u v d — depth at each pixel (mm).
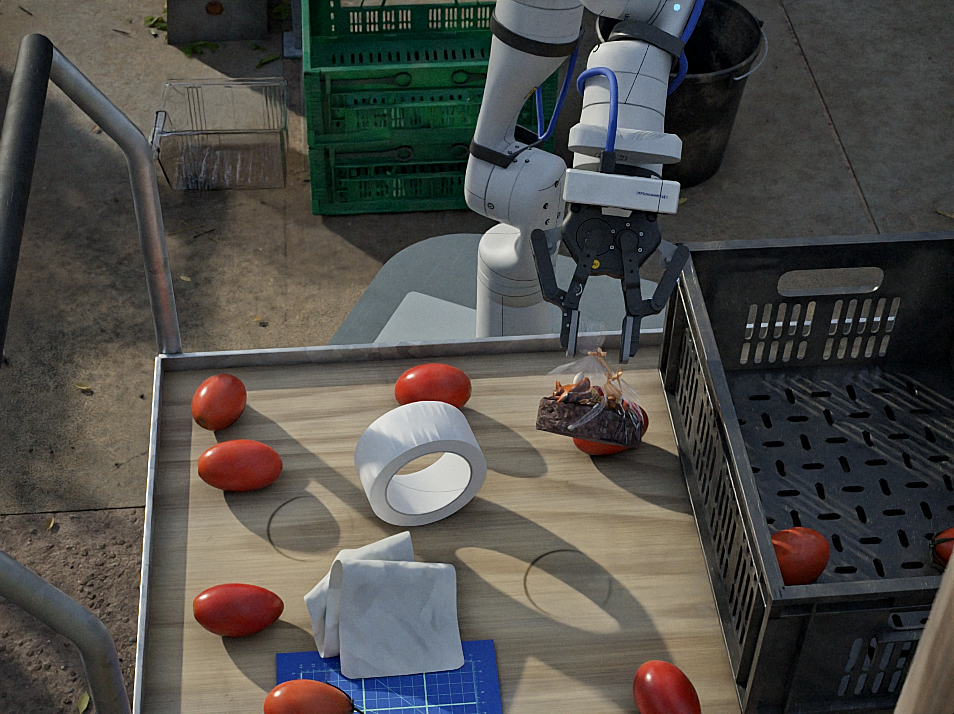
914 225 2722
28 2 3161
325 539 1423
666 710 1258
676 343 1497
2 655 2063
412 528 1434
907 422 1519
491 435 1516
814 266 1478
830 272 2630
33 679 2039
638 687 1278
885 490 1476
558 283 2145
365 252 2642
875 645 1335
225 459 1432
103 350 2468
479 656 1334
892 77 3033
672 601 1382
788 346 1610
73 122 2882
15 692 2024
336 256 2635
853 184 2803
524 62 1701
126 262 2613
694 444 1459
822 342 1549
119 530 2214
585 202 1275
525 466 1489
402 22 2782
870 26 3157
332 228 2685
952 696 497
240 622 1321
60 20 3117
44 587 991
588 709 1303
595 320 2096
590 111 1346
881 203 2762
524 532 1433
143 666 1307
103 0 3170
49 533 2208
